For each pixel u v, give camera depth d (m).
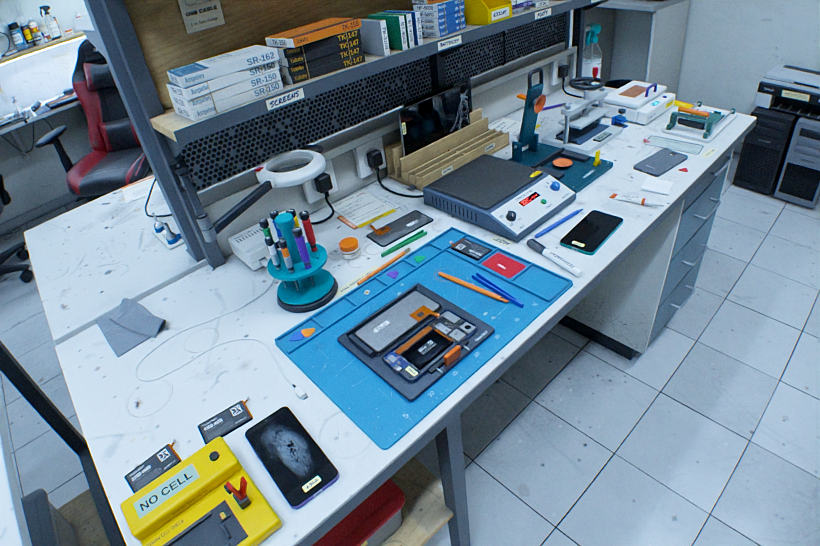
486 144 1.274
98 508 1.187
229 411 0.690
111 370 0.790
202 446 0.649
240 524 0.531
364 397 0.686
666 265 1.340
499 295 0.830
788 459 1.252
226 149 0.990
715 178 1.391
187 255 1.066
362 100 1.179
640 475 1.298
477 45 1.379
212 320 0.870
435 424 0.642
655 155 1.180
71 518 1.172
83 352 0.835
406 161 1.199
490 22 1.099
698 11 2.562
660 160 1.155
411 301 0.822
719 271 1.945
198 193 0.980
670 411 1.451
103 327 0.886
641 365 1.612
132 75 0.759
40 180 3.171
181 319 0.883
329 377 0.724
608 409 1.490
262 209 1.055
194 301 0.923
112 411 0.715
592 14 2.761
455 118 1.281
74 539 1.121
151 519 0.524
